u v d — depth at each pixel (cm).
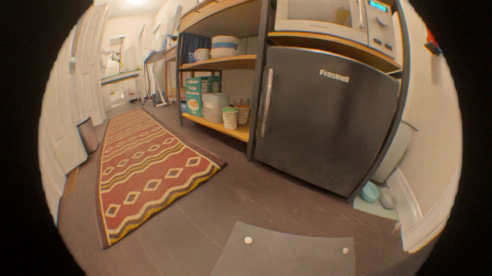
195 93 71.0
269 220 31.9
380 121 20.2
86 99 45.3
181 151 56.6
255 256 20.8
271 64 32.5
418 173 16.3
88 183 19.2
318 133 33.3
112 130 67.9
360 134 25.4
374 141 23.0
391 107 16.5
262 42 31.5
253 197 39.5
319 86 27.8
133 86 207.4
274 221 31.6
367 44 15.6
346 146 29.2
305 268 16.7
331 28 19.8
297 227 29.4
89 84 42.0
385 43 10.6
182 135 71.5
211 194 38.5
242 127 67.6
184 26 44.3
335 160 32.8
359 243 19.1
